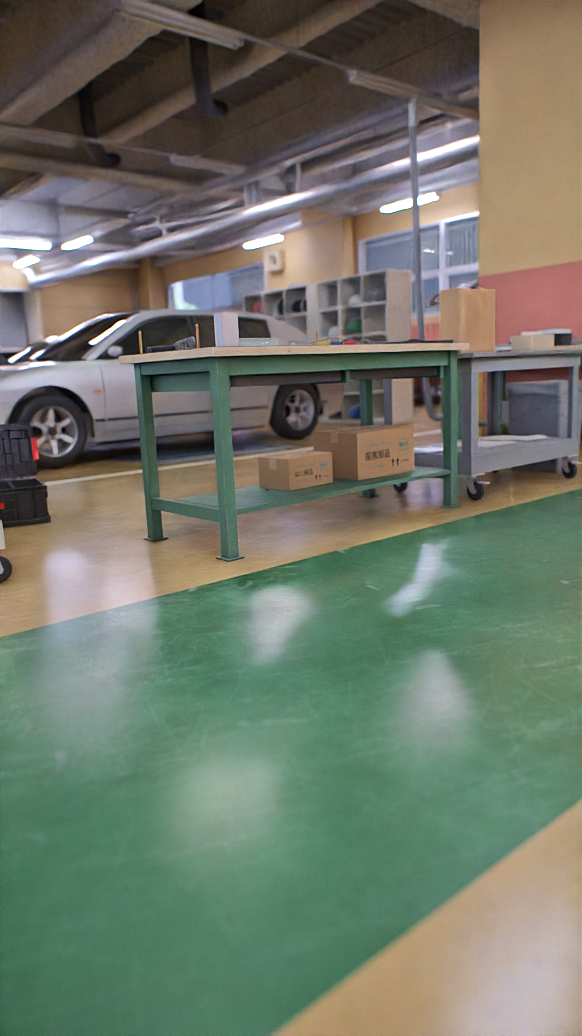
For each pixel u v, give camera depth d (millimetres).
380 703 1588
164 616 2242
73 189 16297
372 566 2697
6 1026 837
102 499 4561
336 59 10173
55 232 17039
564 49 6151
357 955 911
